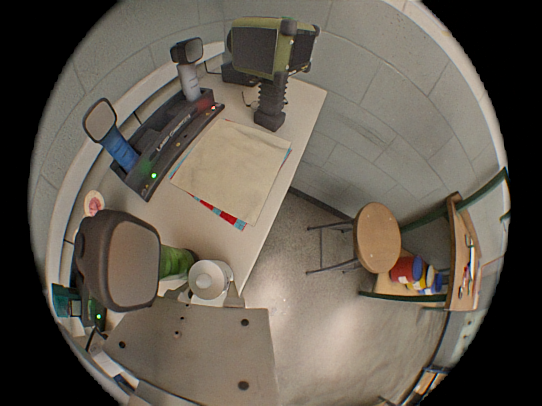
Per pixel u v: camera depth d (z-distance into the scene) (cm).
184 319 7.8
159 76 23.6
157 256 7.7
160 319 7.2
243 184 24.7
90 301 8.6
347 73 35.9
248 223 22.6
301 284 99.5
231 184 24.5
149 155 21.0
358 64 30.7
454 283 19.5
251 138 28.8
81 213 16.1
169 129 23.1
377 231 54.1
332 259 108.2
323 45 30.8
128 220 5.3
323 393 54.9
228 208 22.9
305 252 109.0
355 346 77.3
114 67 11.1
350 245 113.6
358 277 103.1
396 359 60.2
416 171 47.8
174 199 22.8
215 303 17.6
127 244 5.0
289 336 83.0
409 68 19.3
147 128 22.1
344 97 44.9
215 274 14.2
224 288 14.2
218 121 30.4
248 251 21.0
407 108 31.4
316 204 122.0
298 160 28.1
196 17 20.1
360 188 81.5
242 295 93.2
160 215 21.4
